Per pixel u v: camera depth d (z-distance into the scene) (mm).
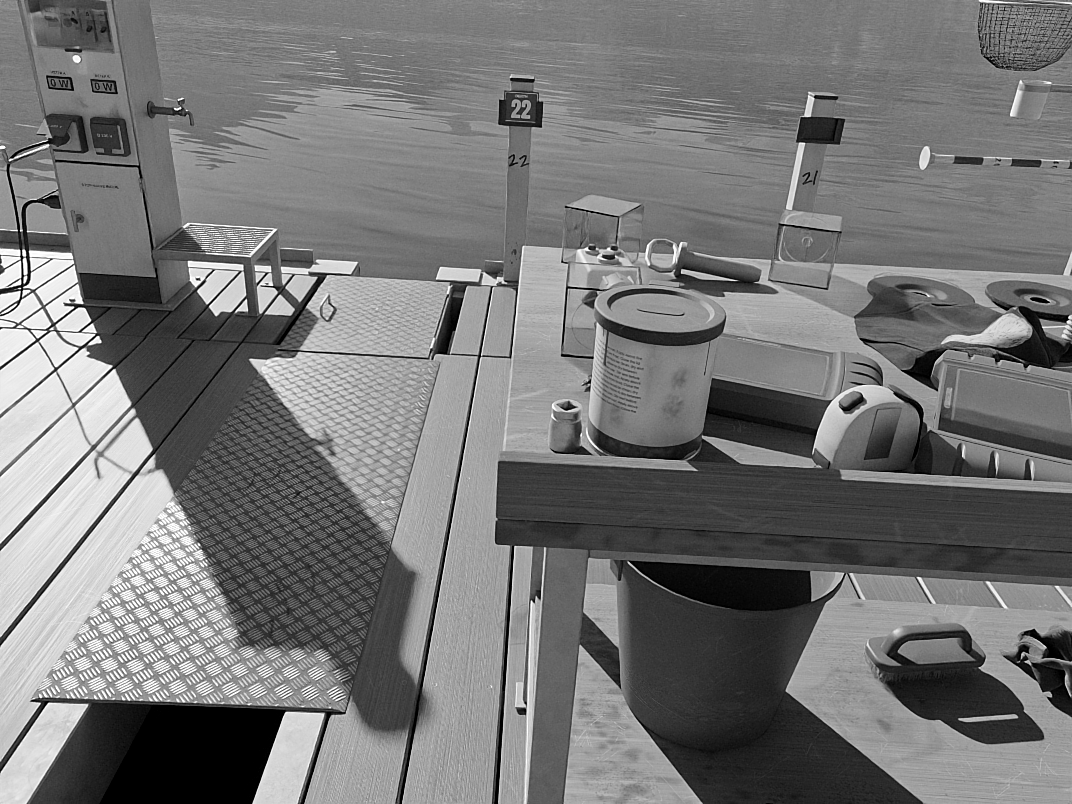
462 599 1762
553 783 823
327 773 1386
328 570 1811
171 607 1690
